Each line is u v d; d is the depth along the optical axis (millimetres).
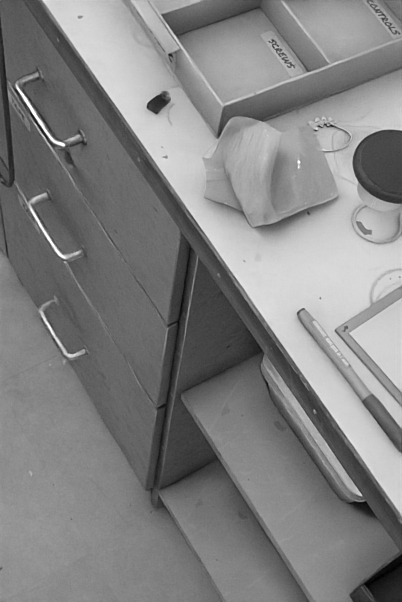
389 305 826
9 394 1741
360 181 782
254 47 945
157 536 1647
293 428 1236
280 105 899
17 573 1599
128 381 1370
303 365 796
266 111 896
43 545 1623
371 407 774
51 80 1084
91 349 1486
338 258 847
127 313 1223
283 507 1204
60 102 1090
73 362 1648
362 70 920
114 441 1718
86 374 1597
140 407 1374
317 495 1215
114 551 1629
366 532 1199
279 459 1233
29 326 1806
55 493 1666
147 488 1580
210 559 1537
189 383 1253
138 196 997
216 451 1240
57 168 1217
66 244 1342
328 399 784
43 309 1540
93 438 1717
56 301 1545
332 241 854
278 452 1237
